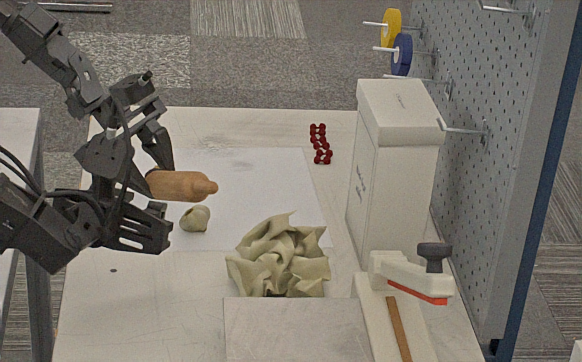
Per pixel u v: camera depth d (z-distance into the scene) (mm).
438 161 1612
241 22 4534
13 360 2586
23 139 1755
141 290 1414
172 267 1464
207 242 1523
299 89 4010
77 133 3588
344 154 1777
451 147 1538
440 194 1597
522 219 1281
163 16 4527
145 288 1419
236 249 1492
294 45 4364
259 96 3933
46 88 3861
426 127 1374
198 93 3917
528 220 1282
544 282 3037
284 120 1867
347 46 4396
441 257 1100
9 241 1120
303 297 1324
